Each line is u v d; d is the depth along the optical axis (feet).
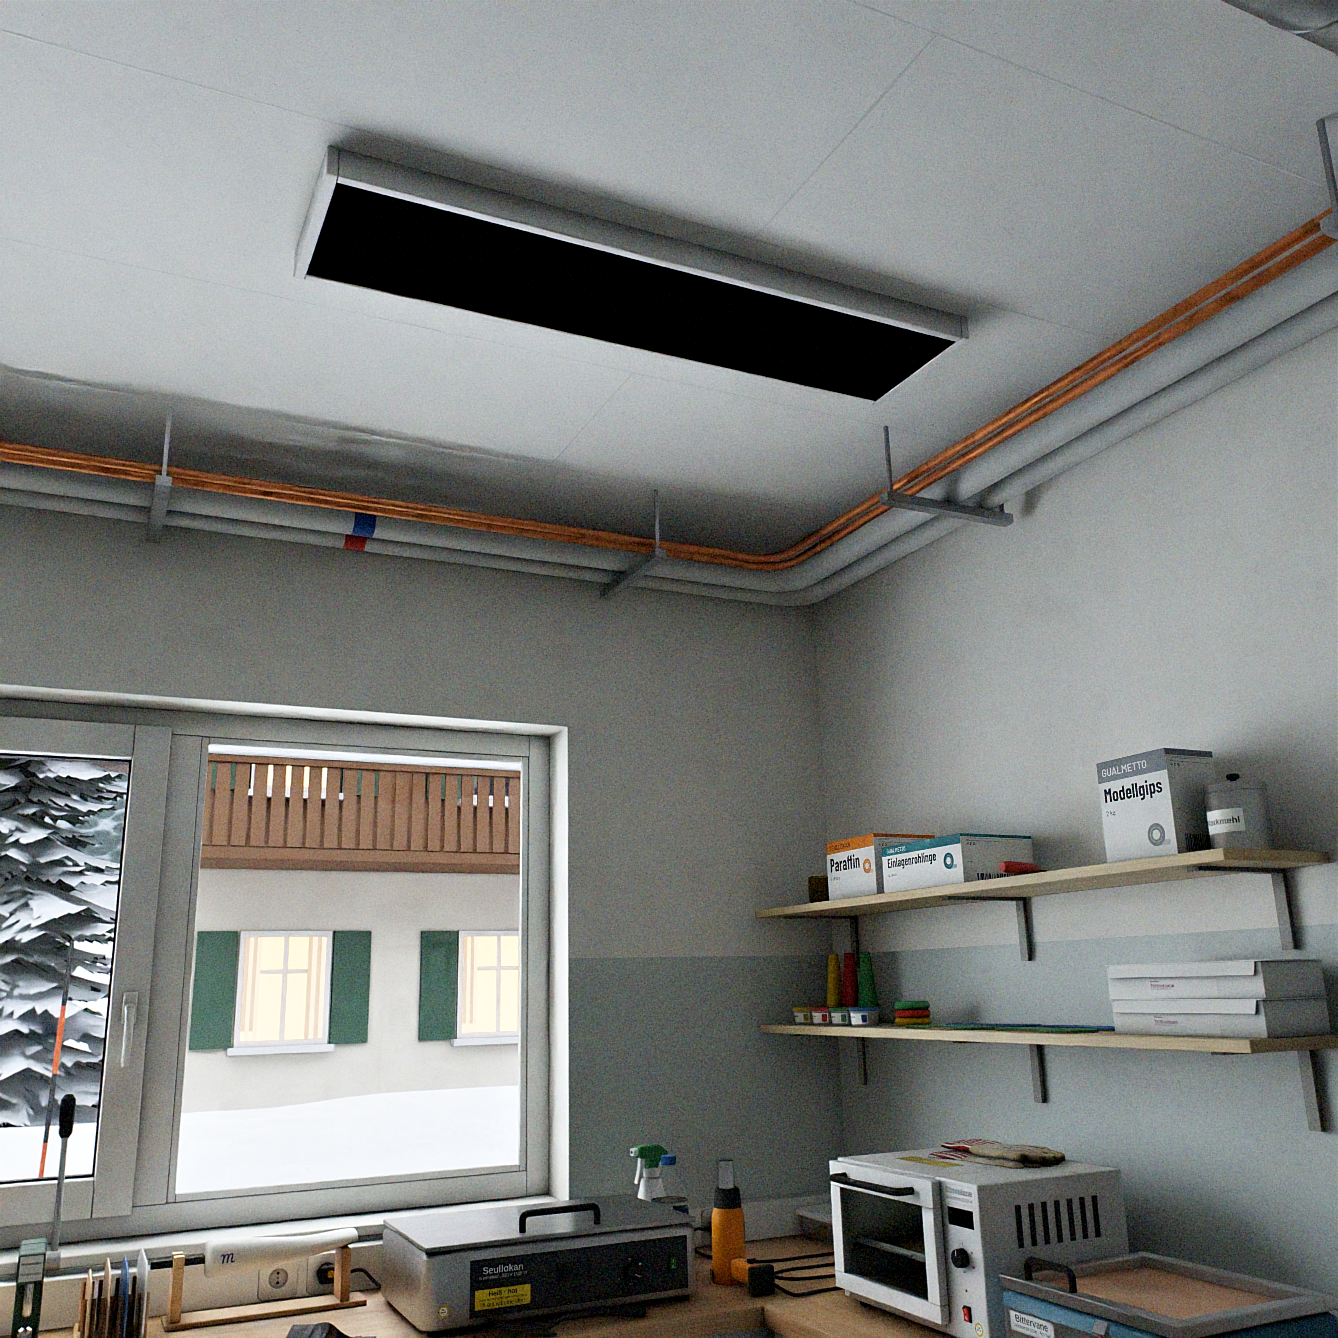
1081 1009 8.392
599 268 6.714
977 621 9.761
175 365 7.934
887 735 10.727
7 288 7.036
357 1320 7.828
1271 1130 7.000
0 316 7.320
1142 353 7.177
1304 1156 6.801
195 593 9.451
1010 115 5.827
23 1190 8.337
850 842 9.840
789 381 8.022
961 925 9.605
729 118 5.801
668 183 6.259
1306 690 7.050
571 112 5.736
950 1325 7.027
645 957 10.364
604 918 10.286
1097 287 7.297
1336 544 6.960
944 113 5.803
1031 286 7.270
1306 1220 6.756
